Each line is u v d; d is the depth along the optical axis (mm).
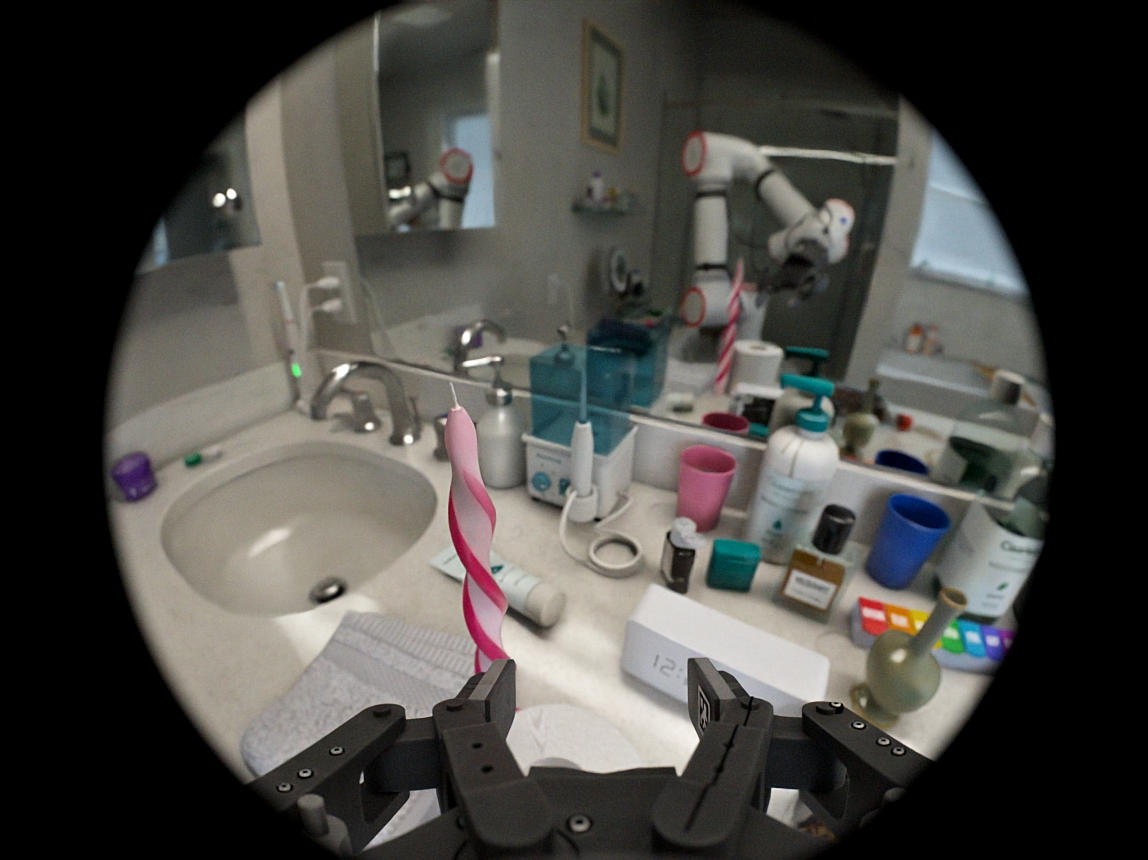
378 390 794
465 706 106
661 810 56
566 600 418
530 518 530
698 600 420
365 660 327
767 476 434
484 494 164
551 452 507
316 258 750
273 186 681
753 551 410
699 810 55
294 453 705
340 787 73
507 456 558
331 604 401
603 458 472
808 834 55
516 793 61
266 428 739
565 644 374
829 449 399
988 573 340
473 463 157
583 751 202
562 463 504
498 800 59
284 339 788
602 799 70
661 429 549
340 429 734
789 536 439
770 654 289
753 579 424
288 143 659
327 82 566
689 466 522
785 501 423
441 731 86
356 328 780
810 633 381
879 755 72
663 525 523
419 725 104
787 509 425
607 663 358
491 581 186
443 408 729
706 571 442
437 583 433
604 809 67
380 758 93
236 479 650
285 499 722
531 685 338
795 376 404
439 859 53
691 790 60
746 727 83
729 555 409
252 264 693
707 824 52
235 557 641
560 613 393
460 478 157
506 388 545
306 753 78
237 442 690
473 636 201
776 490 426
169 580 405
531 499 566
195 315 626
